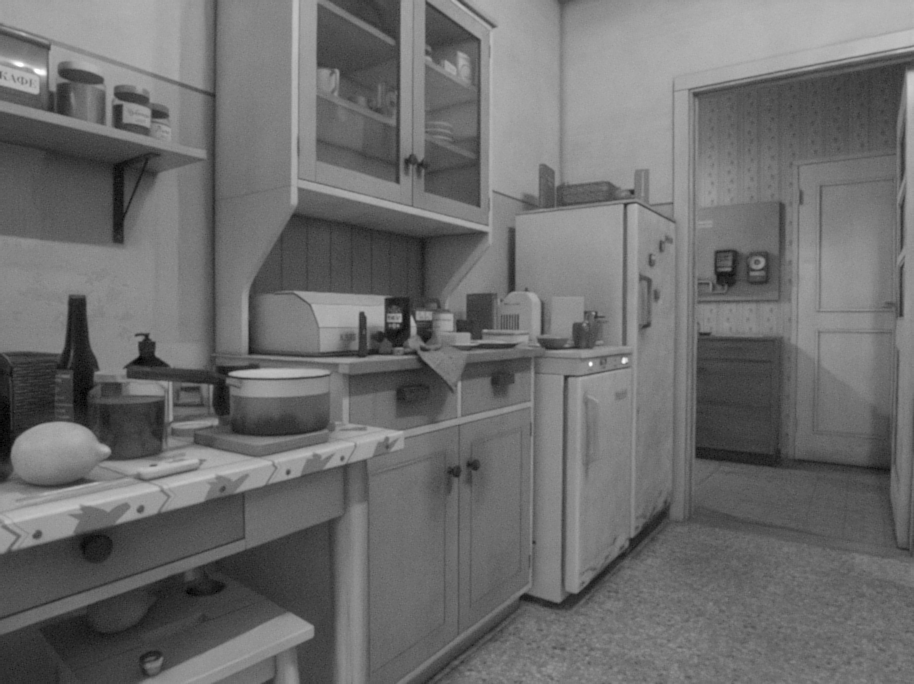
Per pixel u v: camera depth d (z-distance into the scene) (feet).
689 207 8.976
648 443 8.031
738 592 6.672
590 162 9.876
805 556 7.681
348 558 3.271
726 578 7.048
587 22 9.849
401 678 4.533
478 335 7.398
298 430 2.972
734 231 13.708
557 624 5.992
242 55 4.550
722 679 5.015
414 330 5.221
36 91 3.356
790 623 5.949
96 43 4.033
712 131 13.995
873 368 12.243
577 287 7.958
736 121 13.683
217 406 3.869
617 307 7.645
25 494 2.097
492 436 5.553
